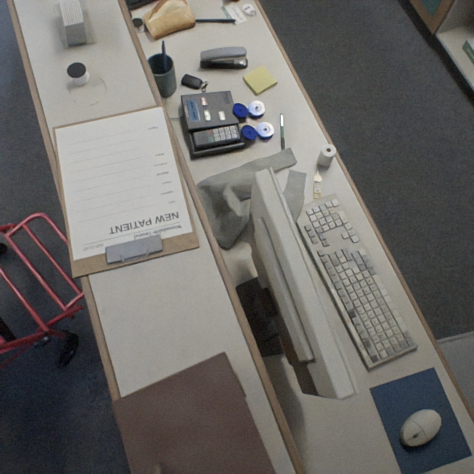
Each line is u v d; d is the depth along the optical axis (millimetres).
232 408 568
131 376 680
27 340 1362
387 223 1926
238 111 1215
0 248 1807
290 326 730
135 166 802
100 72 880
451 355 1289
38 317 1469
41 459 1596
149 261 744
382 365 1010
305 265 668
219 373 582
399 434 957
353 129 2092
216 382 578
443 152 2052
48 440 1618
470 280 1840
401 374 1003
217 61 1297
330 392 637
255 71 1280
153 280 733
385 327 1019
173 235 757
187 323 709
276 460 641
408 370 1006
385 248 1107
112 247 743
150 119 838
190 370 583
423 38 2287
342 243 1096
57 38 909
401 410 974
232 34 1343
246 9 1364
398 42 2276
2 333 1357
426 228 1919
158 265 742
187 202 779
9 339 1400
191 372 583
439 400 982
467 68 2088
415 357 1017
